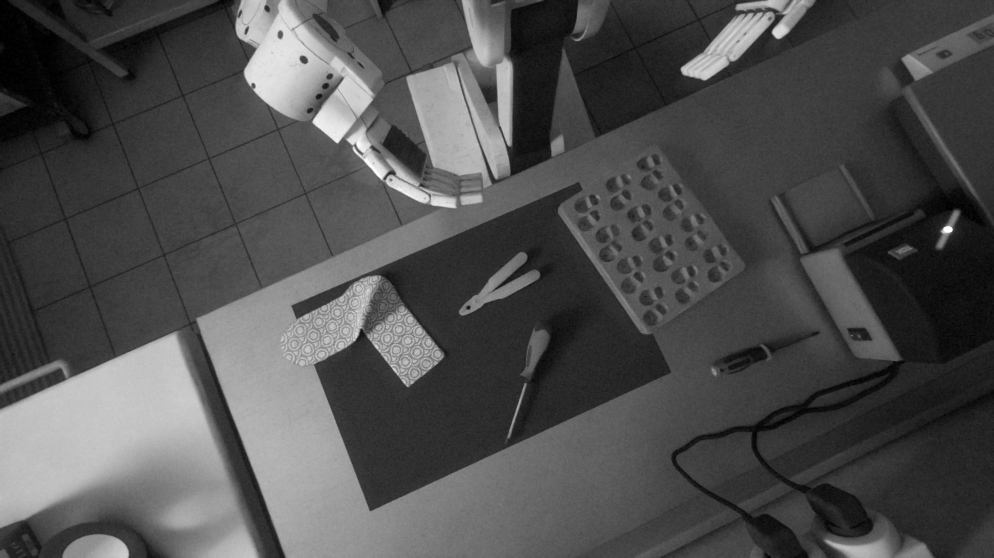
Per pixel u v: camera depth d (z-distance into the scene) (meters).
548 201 0.656
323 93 0.436
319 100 0.441
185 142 1.612
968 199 0.622
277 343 0.629
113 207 1.581
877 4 1.682
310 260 1.557
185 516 0.642
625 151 0.666
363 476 0.606
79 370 1.508
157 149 1.608
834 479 0.540
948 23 0.692
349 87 0.421
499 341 0.629
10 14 1.522
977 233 0.518
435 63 1.652
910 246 0.524
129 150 1.608
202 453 0.653
